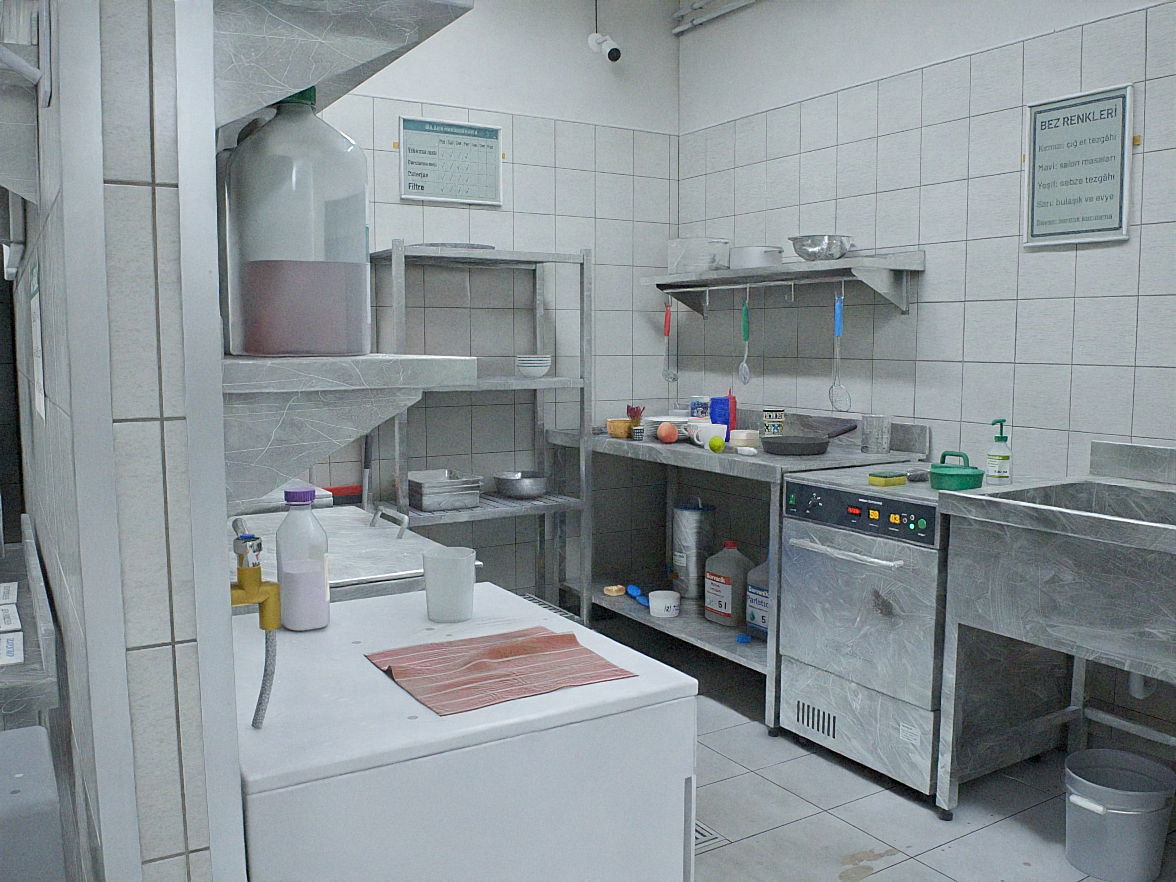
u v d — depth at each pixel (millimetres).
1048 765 2946
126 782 861
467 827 1082
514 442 4245
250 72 957
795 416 3960
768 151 4040
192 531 874
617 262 4431
